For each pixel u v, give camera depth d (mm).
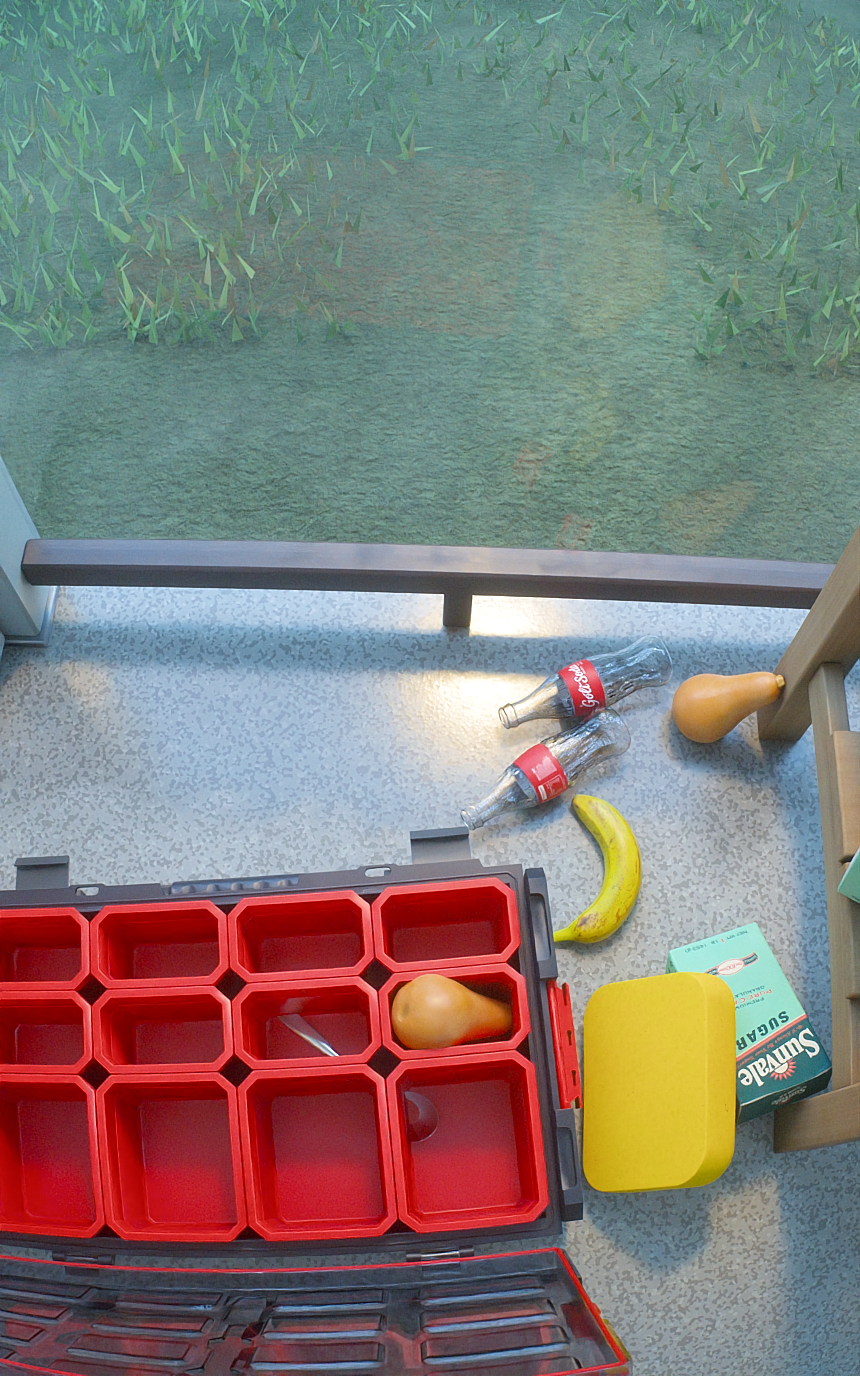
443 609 1141
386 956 920
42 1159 927
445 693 1138
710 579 1069
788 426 1295
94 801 1088
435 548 1082
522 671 1149
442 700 1135
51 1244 823
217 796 1091
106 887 966
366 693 1138
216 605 1182
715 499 1246
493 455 1270
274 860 1064
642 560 1077
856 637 910
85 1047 884
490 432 1284
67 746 1113
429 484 1252
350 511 1237
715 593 1078
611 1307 875
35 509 1242
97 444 1281
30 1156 928
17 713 1129
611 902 1016
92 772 1101
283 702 1134
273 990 908
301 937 1024
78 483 1257
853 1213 902
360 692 1139
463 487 1250
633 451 1274
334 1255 902
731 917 1037
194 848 1068
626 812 1084
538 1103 866
